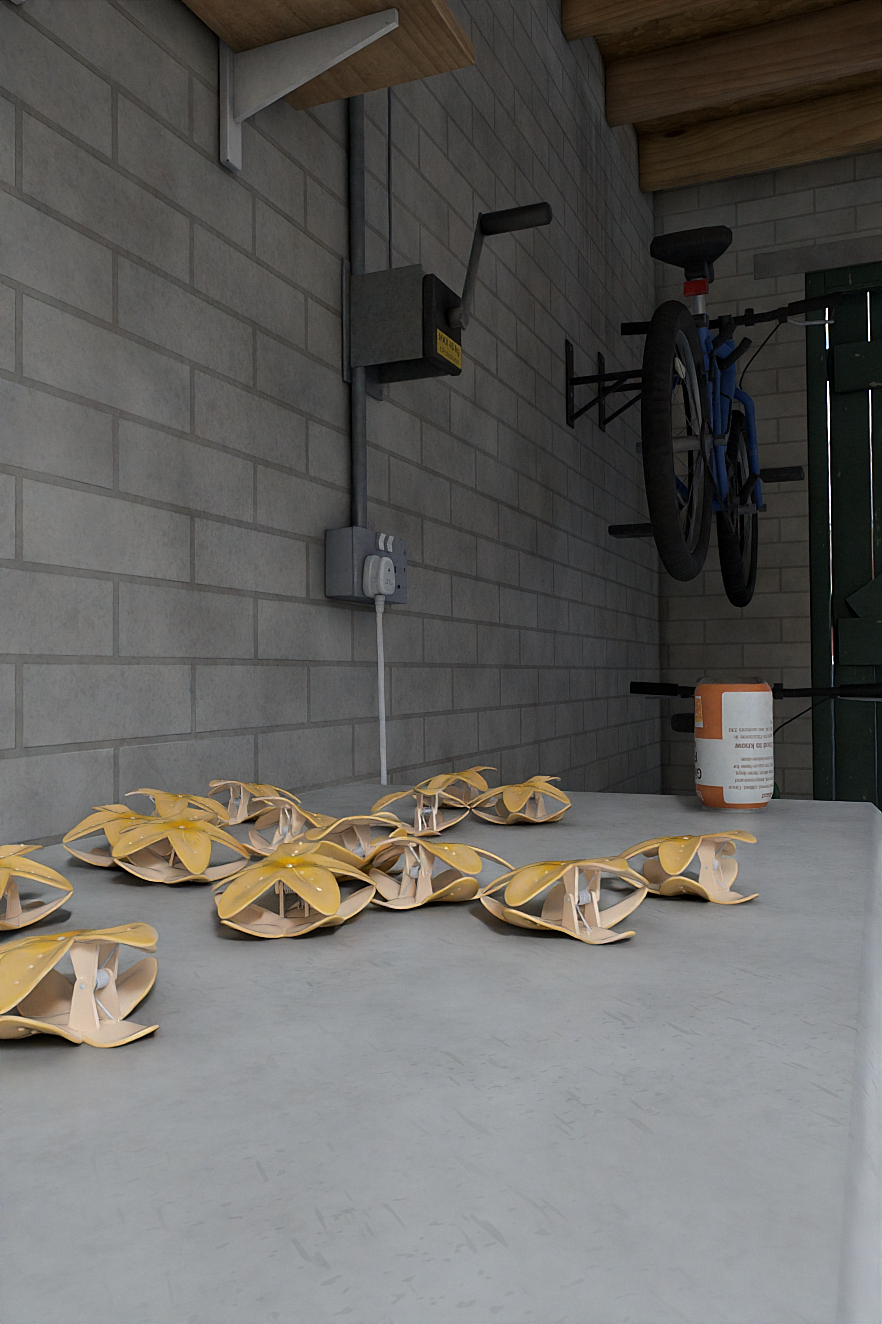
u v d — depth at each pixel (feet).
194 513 3.391
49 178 2.817
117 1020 1.116
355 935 1.539
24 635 2.709
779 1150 0.833
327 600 4.200
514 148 6.492
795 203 10.079
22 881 1.973
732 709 2.841
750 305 10.231
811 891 1.820
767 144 9.481
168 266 3.287
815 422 10.007
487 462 5.951
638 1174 0.795
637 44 8.502
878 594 9.890
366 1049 1.067
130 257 3.119
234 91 3.553
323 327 4.205
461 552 5.558
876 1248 0.729
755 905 1.714
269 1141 0.858
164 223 3.272
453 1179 0.790
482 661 5.825
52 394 2.815
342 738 4.298
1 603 2.640
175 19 3.340
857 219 9.855
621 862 1.489
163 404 3.253
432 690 5.169
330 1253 0.690
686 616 10.430
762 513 10.156
